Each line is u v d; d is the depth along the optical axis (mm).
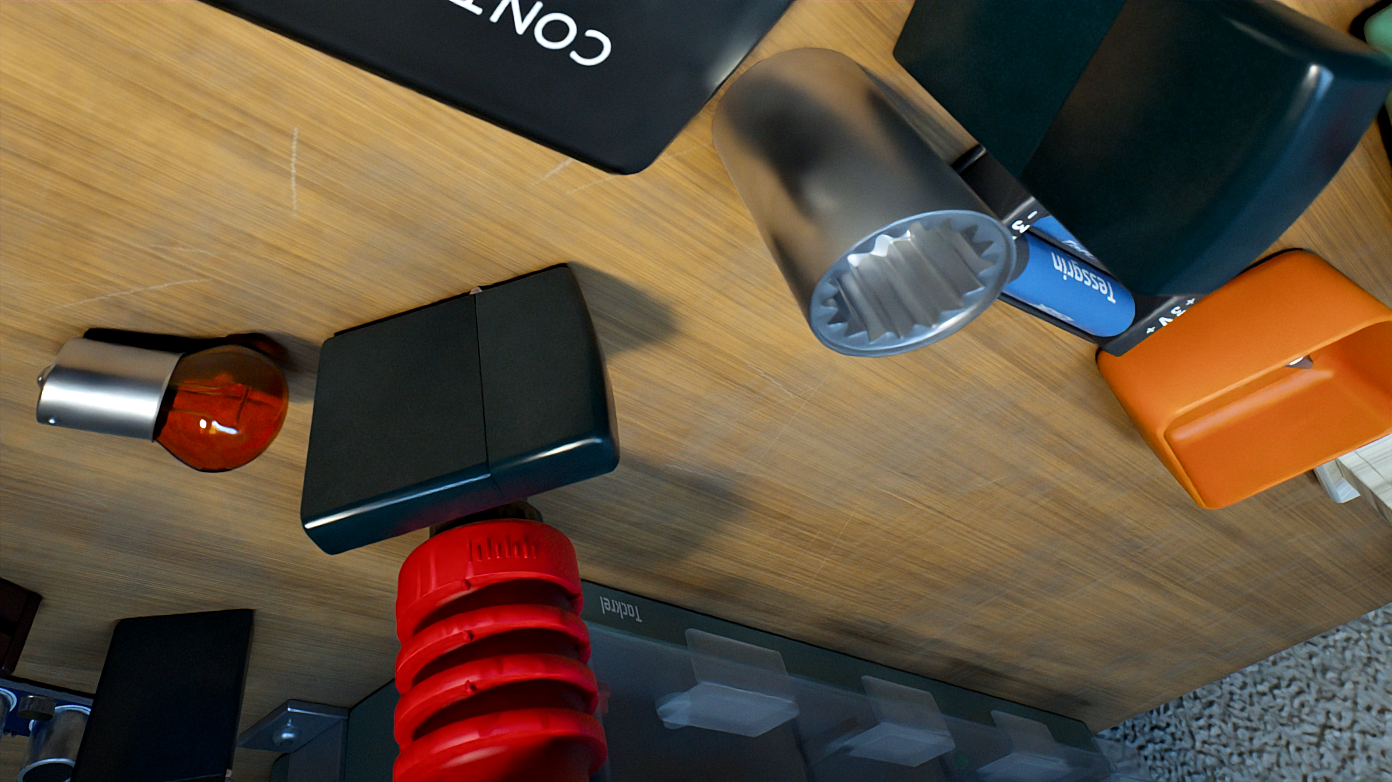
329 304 153
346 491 126
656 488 207
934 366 194
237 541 193
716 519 221
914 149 112
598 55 106
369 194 140
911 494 229
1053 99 104
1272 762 359
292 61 123
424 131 134
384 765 230
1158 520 263
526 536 154
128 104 123
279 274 147
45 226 134
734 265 164
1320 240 188
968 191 106
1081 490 243
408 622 153
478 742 127
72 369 137
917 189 103
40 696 215
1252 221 83
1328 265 181
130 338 151
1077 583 283
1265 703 369
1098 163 97
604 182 146
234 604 209
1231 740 371
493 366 138
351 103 129
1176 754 382
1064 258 157
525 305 147
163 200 134
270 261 145
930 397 202
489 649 140
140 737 185
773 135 123
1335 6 148
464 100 107
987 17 116
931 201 101
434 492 123
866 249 103
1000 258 108
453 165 139
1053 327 192
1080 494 244
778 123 123
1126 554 275
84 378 137
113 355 142
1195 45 86
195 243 140
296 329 156
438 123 133
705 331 174
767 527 227
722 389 187
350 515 124
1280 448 210
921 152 111
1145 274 90
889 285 120
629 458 198
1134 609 305
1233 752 369
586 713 147
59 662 213
